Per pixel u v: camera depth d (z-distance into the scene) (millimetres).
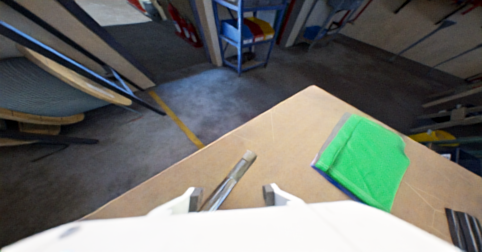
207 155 198
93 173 752
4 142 547
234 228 52
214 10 952
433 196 200
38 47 381
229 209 161
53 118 638
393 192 181
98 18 1965
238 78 1456
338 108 298
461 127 1379
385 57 2315
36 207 639
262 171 193
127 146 867
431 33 1859
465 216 171
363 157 211
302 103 295
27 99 525
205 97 1221
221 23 1057
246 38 1028
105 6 2278
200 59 1602
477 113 1231
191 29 1574
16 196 655
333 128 257
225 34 1125
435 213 185
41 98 547
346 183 182
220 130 1022
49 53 404
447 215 183
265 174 191
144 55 1519
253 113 1168
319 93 324
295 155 215
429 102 1599
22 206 636
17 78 489
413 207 187
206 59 1617
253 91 1350
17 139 590
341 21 2115
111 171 769
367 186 183
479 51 1864
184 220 57
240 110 1172
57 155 788
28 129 658
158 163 825
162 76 1331
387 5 2137
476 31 1773
